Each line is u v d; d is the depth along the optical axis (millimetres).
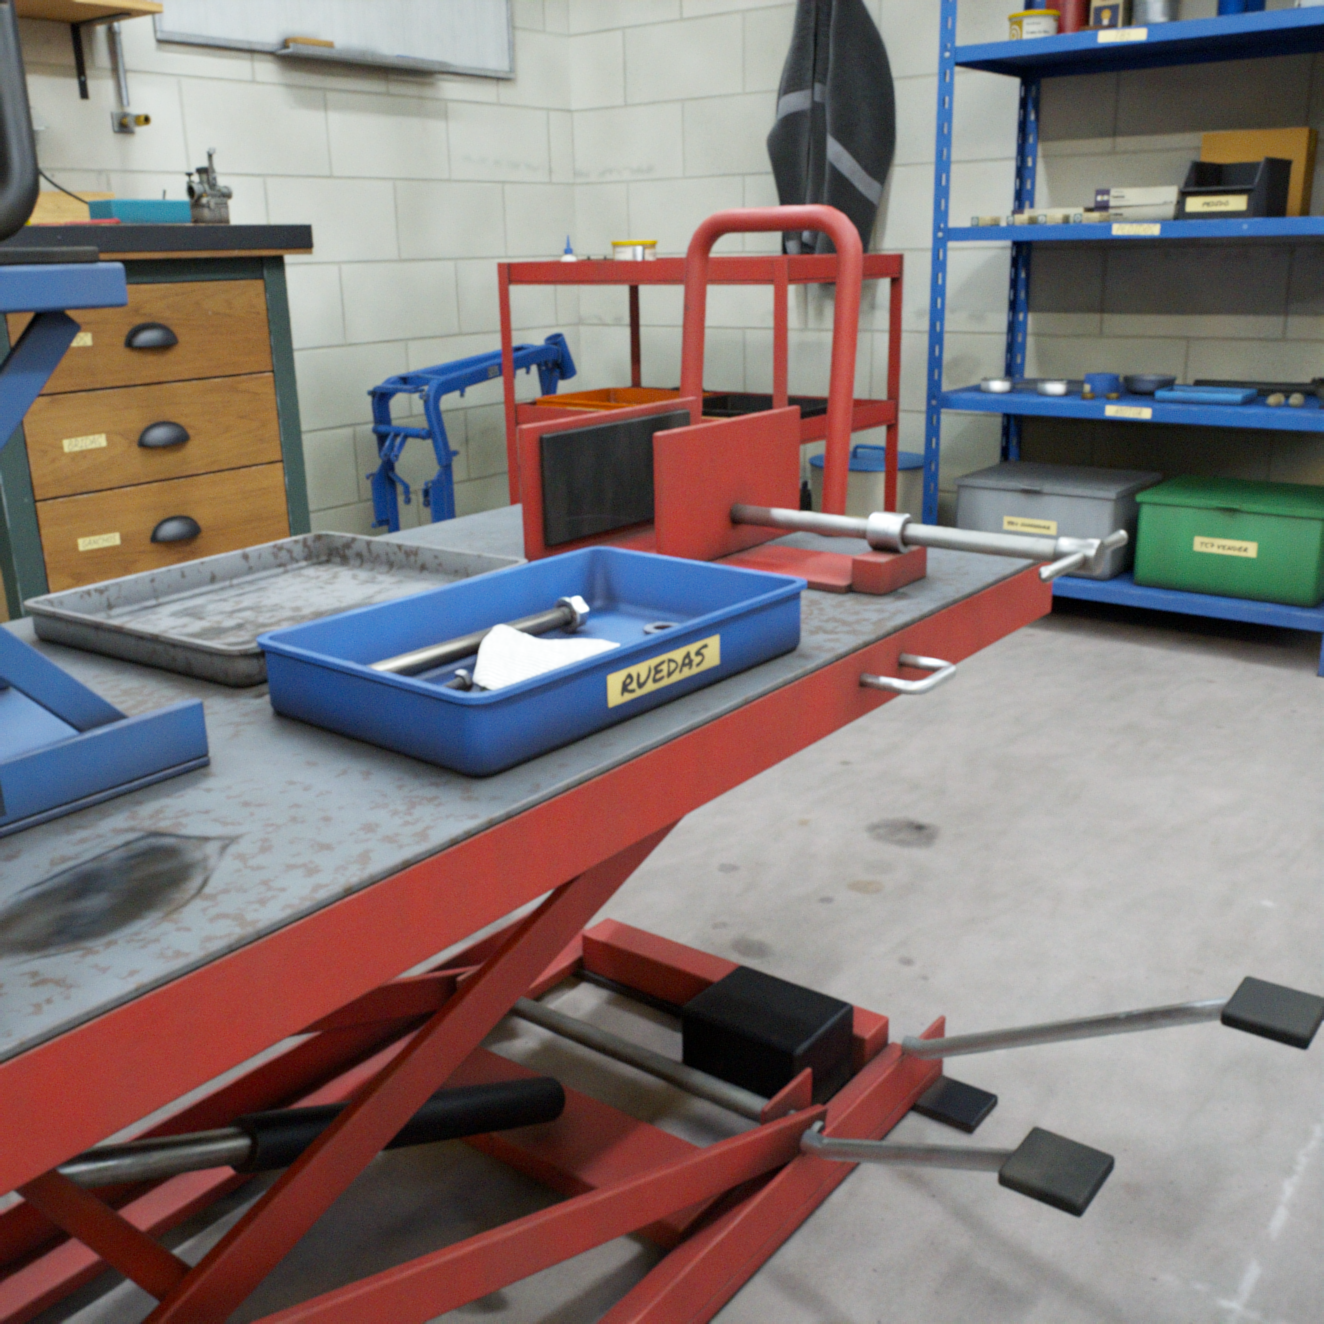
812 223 1296
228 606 1115
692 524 1177
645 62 3735
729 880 1846
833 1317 1093
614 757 776
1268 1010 1054
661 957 1532
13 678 689
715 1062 1345
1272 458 2999
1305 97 2789
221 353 2452
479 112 3651
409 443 3646
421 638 951
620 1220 998
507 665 875
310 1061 1359
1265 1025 1037
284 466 2602
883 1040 1401
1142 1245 1163
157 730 746
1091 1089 1377
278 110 3161
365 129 3365
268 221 3188
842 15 3256
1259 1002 1066
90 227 2176
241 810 714
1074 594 2890
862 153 3329
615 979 1574
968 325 3353
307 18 3165
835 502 1328
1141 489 2962
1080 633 2950
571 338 4087
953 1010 1523
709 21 3583
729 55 3572
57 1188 829
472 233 3702
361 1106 820
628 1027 1505
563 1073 1424
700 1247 1131
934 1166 1072
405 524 3682
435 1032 860
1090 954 1635
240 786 746
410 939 665
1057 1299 1107
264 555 1212
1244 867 1849
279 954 601
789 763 2254
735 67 3570
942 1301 1107
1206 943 1654
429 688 743
